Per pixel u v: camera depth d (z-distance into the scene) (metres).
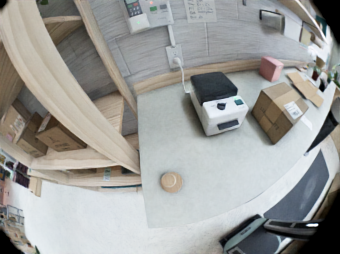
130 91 0.573
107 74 0.472
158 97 0.518
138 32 0.337
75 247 0.455
